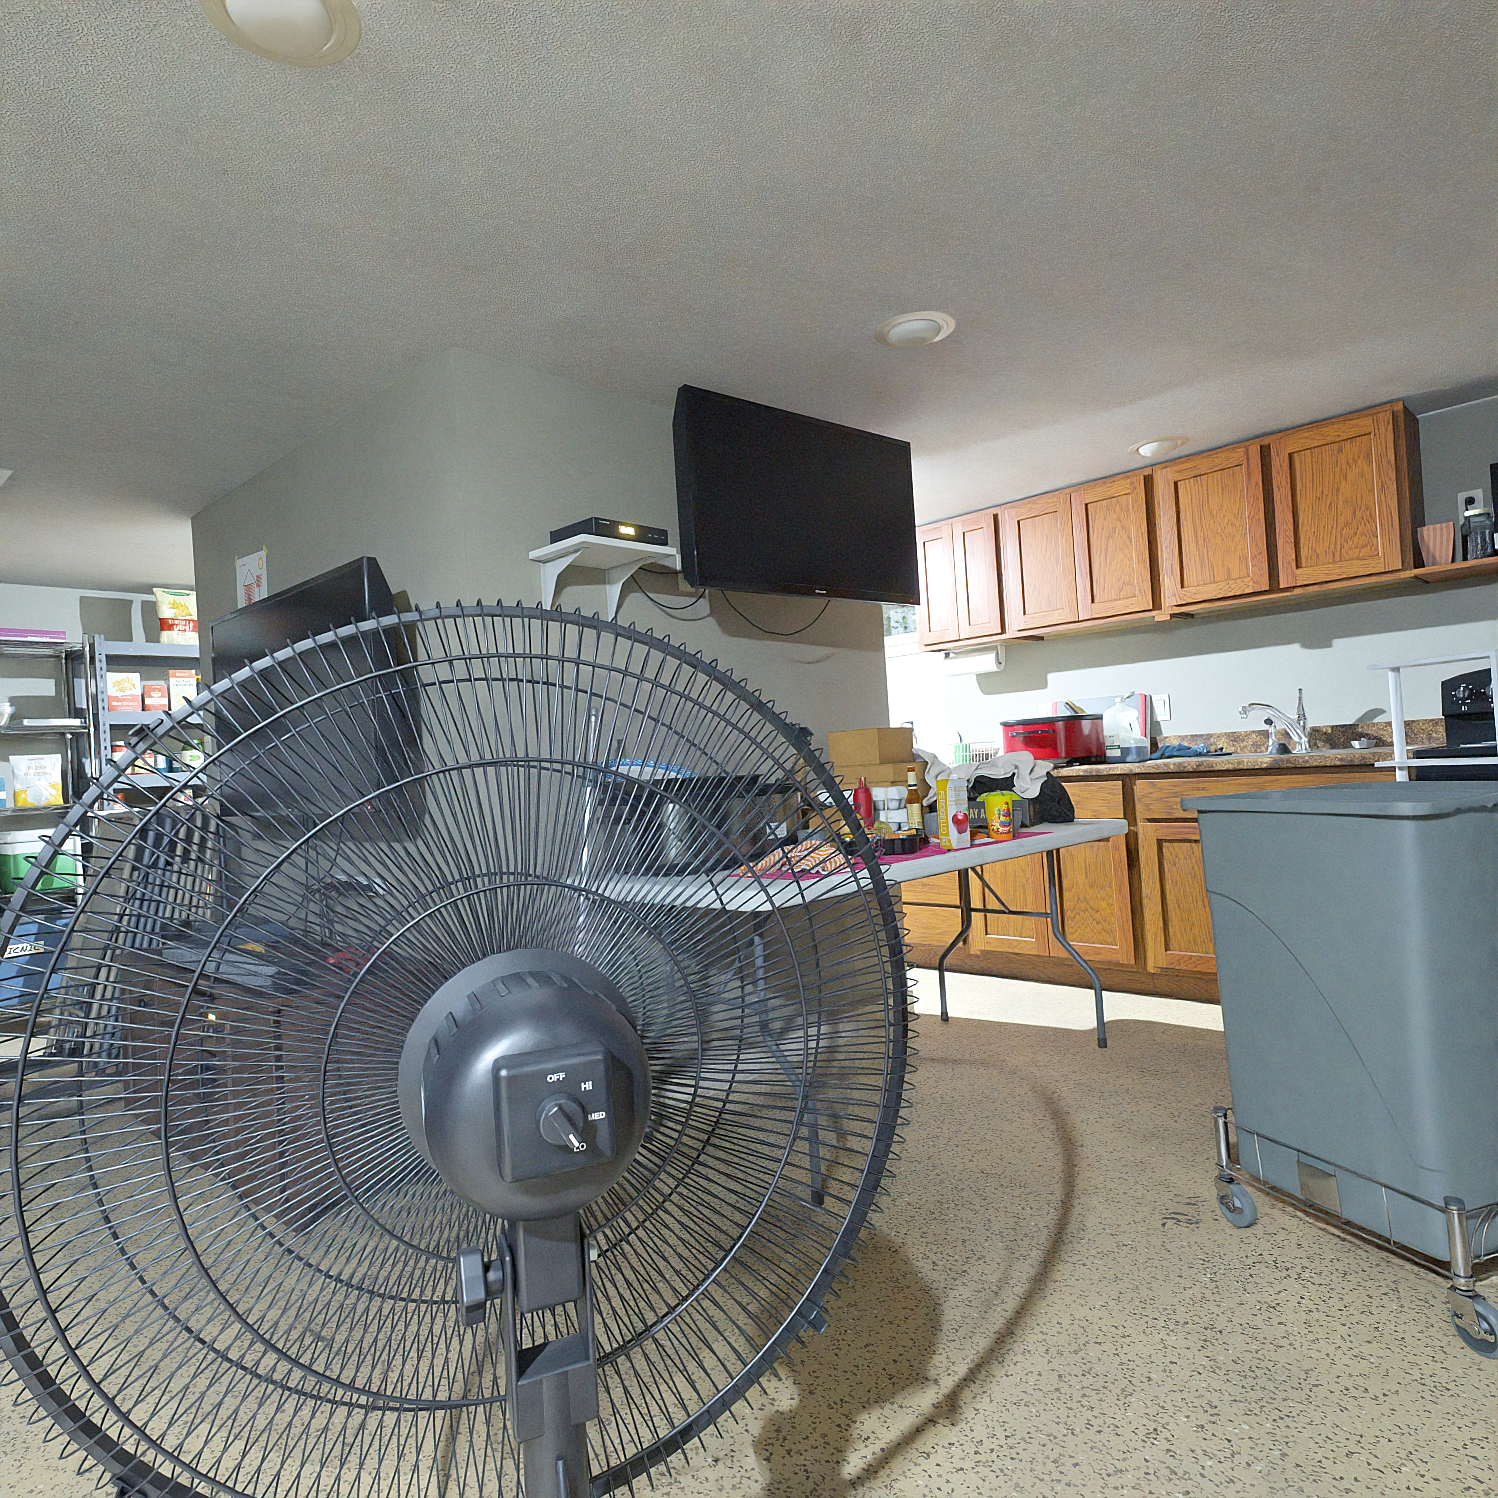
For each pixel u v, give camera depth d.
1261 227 2.218
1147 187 2.023
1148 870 3.754
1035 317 2.582
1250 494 3.736
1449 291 2.628
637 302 2.353
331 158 1.764
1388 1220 1.702
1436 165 2.035
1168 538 3.960
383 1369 1.719
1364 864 1.696
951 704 5.055
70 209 1.879
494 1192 0.677
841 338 2.625
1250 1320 1.702
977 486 4.180
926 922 4.458
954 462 3.812
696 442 2.720
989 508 4.575
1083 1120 2.619
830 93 1.672
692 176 1.874
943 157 1.870
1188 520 3.911
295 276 2.151
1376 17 1.605
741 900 2.082
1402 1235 1.696
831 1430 1.486
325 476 3.061
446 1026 0.761
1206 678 4.187
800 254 2.182
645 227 2.036
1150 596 4.017
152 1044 0.729
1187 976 3.757
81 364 2.525
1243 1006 1.964
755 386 2.915
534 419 2.688
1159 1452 1.406
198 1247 2.237
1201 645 4.197
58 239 1.975
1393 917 1.658
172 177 1.797
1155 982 3.841
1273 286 2.512
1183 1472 1.367
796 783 0.927
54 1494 1.487
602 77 1.601
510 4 1.445
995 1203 2.175
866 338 2.636
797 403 3.075
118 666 5.196
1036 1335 1.689
